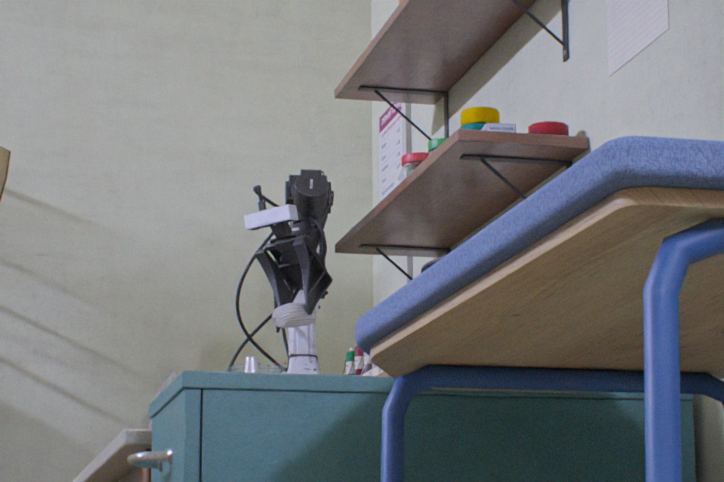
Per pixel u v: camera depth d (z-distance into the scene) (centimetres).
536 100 275.4
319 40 384.6
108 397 357.3
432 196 279.3
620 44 241.0
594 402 206.3
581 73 256.0
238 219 371.8
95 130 368.1
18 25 368.8
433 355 171.5
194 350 363.7
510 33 289.9
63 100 367.8
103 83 370.7
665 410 108.2
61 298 359.1
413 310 153.5
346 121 382.3
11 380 353.3
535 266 128.1
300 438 196.8
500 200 282.3
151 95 372.7
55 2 371.8
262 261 291.0
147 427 358.0
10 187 361.3
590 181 110.5
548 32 262.2
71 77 369.2
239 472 194.3
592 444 205.1
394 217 293.8
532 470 202.7
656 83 228.4
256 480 194.6
